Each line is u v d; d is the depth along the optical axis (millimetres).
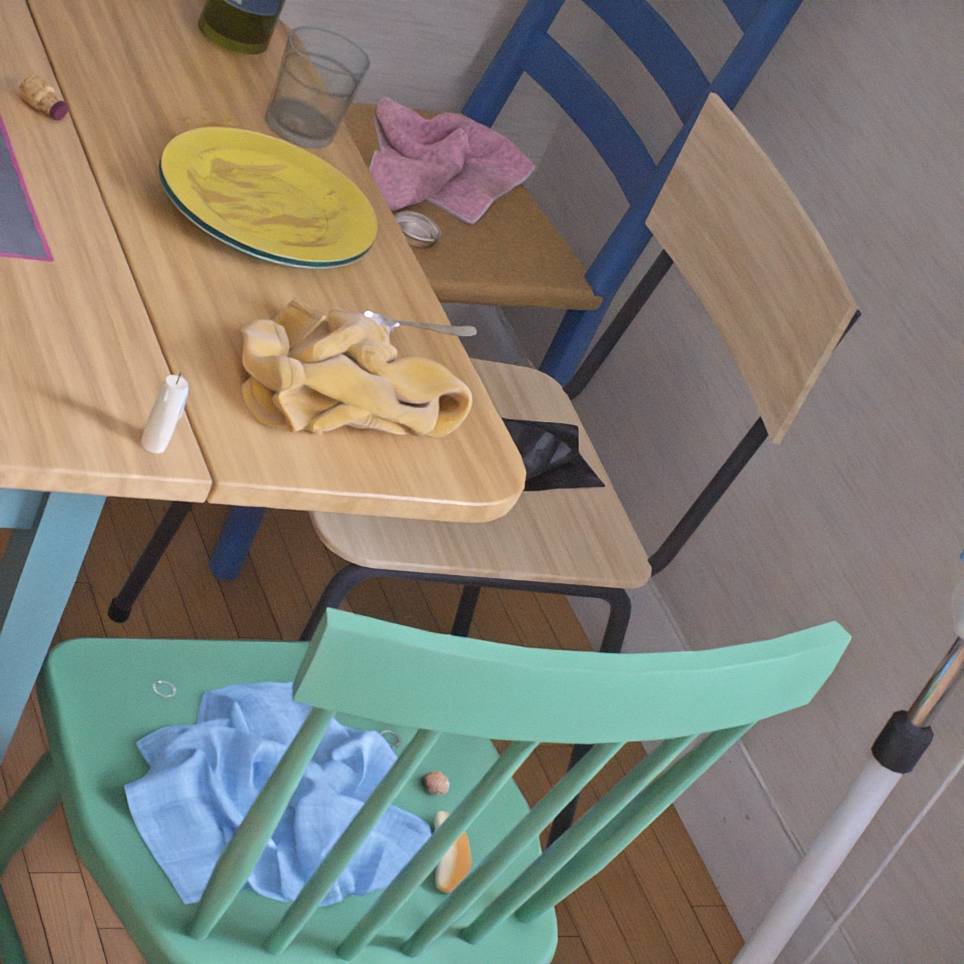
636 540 2531
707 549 2942
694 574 2963
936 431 2580
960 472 2542
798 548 2781
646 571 2494
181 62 2333
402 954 1943
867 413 2686
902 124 2664
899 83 2673
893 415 2645
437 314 2147
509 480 1985
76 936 2440
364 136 3002
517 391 2672
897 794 2598
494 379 2674
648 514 3062
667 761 1784
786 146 2852
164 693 2077
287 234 2126
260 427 1910
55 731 2003
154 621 2860
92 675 2061
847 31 2762
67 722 2005
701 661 1684
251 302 2047
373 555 2341
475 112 3130
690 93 2839
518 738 1657
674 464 3017
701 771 1861
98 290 1974
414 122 2996
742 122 2934
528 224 2984
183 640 2141
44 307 1926
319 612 2372
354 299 2114
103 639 2102
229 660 2142
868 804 2160
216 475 1840
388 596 3066
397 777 1691
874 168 2702
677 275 3038
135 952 2453
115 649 2097
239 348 1986
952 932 2506
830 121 2779
